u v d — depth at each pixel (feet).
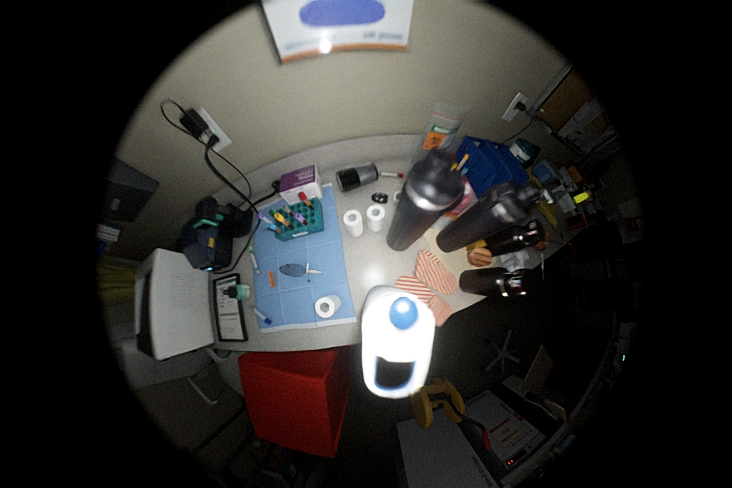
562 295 3.201
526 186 0.354
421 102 0.812
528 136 0.998
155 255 0.457
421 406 2.044
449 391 2.289
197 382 1.353
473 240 0.776
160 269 0.491
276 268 1.122
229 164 0.845
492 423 1.557
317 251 1.162
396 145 1.265
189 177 0.665
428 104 0.829
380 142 1.195
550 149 1.108
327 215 1.245
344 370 2.471
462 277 1.058
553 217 1.310
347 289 1.089
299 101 0.634
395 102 0.810
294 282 1.095
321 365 1.897
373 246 1.182
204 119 0.371
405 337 0.302
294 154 1.070
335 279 1.108
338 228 1.213
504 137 1.124
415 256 1.163
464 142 1.178
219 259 0.959
